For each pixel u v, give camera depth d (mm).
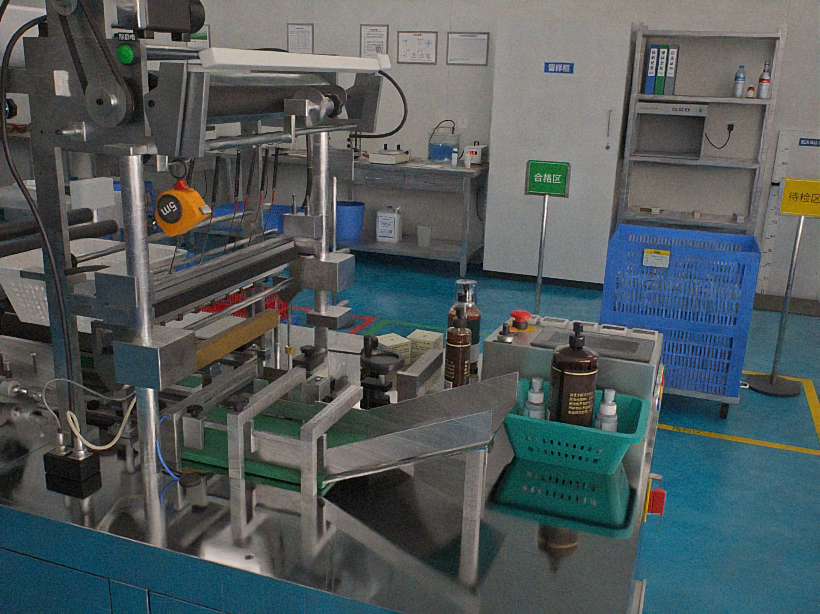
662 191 5729
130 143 1071
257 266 1475
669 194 5718
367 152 6427
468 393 1227
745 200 5555
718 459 3173
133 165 1057
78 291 1380
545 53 5308
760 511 2797
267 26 6441
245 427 1186
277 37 6436
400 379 1440
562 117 5377
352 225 6147
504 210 5681
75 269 1193
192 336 1156
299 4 6300
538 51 5320
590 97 5283
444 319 4856
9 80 1098
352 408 1306
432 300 5252
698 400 3755
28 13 1519
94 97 1031
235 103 1172
